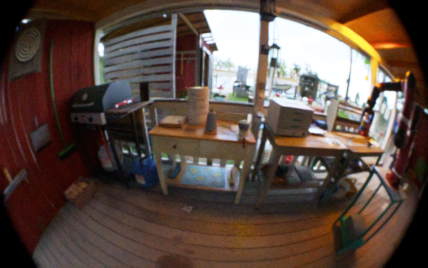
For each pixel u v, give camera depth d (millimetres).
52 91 655
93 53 1109
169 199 1248
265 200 1259
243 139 894
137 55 2035
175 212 1113
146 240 799
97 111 916
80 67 990
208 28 3136
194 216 1092
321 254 558
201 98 1060
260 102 1139
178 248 786
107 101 932
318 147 801
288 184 1113
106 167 1288
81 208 840
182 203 1220
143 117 1432
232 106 1269
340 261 382
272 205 1190
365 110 603
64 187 838
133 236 801
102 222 820
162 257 689
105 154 1242
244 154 988
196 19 2525
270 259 675
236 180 1314
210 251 783
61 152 829
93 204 962
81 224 692
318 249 617
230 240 875
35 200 358
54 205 613
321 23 771
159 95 2317
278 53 895
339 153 829
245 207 1193
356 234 418
